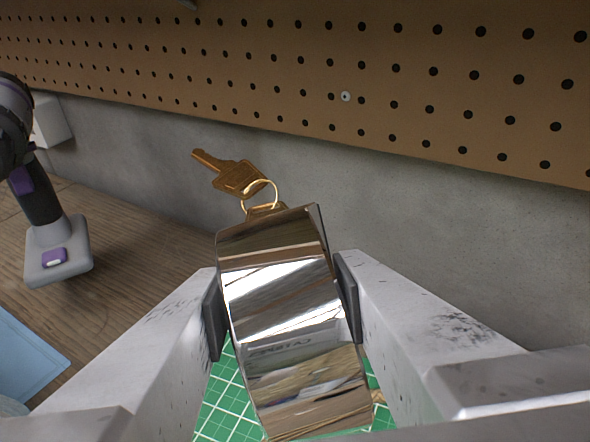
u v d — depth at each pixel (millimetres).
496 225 350
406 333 68
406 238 410
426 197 374
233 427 341
